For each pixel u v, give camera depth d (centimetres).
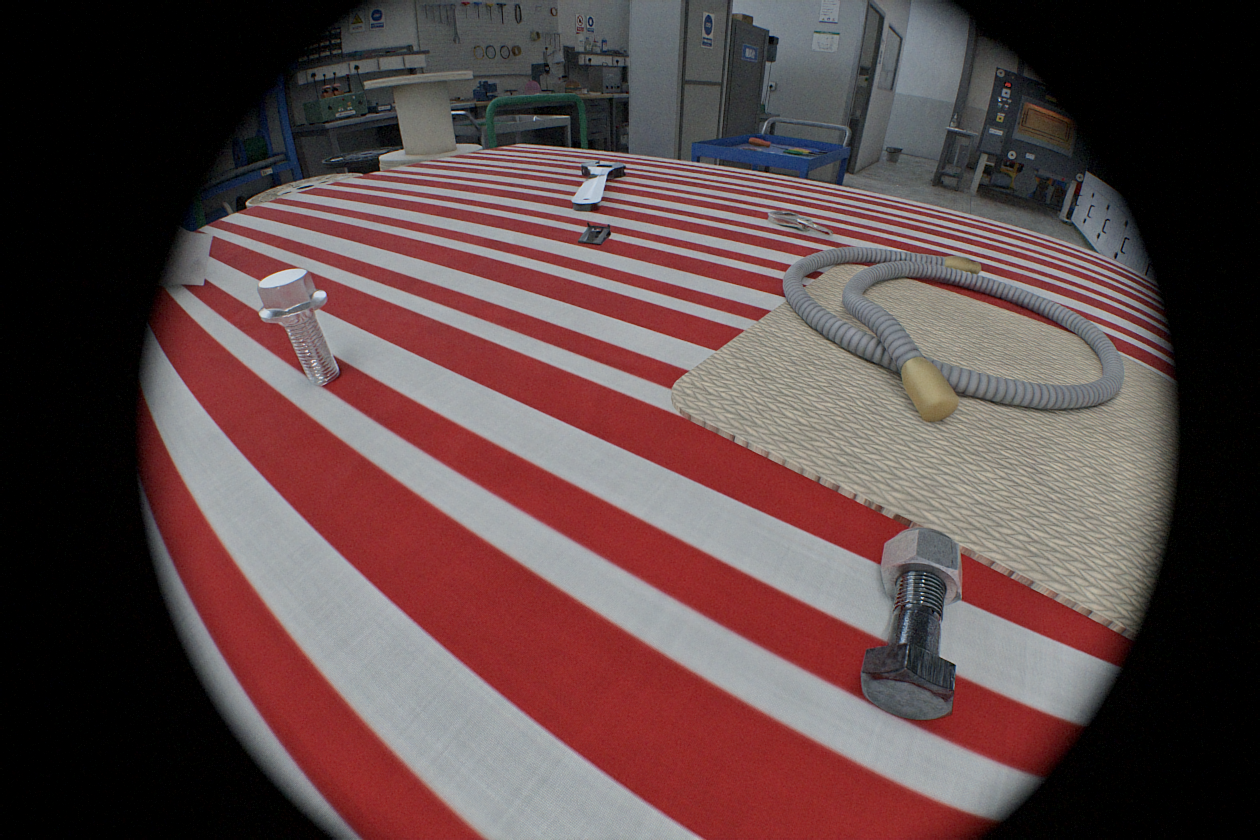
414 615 12.9
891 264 33.6
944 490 17.1
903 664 10.0
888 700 10.7
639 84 336.6
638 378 23.0
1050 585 13.7
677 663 12.2
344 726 10.3
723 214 48.8
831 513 16.5
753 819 9.3
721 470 18.1
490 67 410.3
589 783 9.9
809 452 18.5
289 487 16.5
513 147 88.9
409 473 17.4
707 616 13.3
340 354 24.2
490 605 13.3
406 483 16.9
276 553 14.1
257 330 26.4
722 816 9.4
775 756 10.4
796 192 60.4
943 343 26.6
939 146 861.4
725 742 10.7
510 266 34.7
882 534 15.8
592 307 29.3
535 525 15.7
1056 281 39.6
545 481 17.3
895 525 16.1
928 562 12.3
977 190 620.4
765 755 10.4
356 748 9.9
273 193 129.7
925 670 9.9
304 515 15.5
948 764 10.0
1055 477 17.7
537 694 11.4
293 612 12.6
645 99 341.2
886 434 19.6
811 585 14.2
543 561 14.6
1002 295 33.7
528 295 30.5
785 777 10.0
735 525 16.0
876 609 13.5
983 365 24.8
